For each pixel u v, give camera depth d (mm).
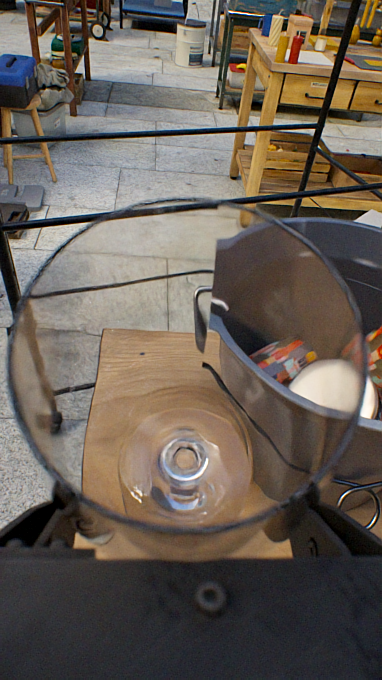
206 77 4806
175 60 5085
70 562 73
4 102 2357
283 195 1190
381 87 2087
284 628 64
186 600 67
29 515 124
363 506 519
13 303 1091
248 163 2705
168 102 4088
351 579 72
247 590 69
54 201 2612
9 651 59
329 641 63
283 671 59
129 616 65
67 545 81
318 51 2236
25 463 1424
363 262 543
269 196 1176
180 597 68
